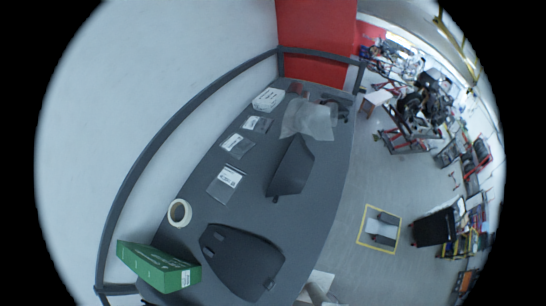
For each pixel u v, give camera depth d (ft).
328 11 1.121
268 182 1.469
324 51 1.929
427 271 2.294
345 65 1.963
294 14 1.430
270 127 1.877
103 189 0.594
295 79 2.613
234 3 0.839
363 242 4.448
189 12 0.567
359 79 1.881
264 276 0.882
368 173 6.003
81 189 0.341
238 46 1.432
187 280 0.781
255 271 0.917
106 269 0.445
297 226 1.210
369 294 3.074
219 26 0.978
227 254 1.032
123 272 0.700
